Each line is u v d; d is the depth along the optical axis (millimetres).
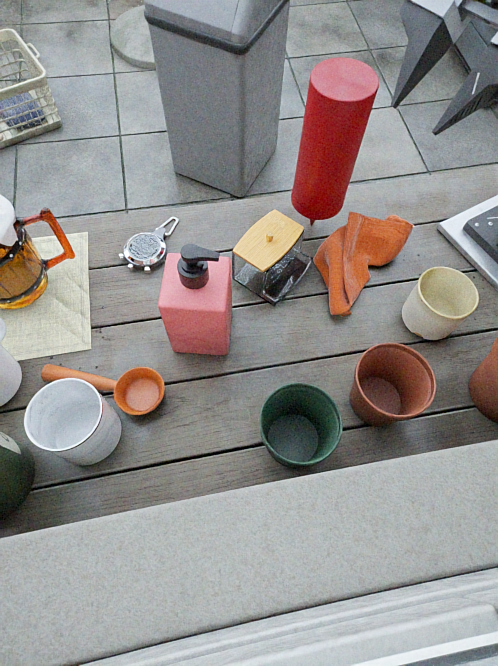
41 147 1962
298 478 406
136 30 2229
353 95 478
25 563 368
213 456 536
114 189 1866
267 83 1582
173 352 597
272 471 530
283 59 1631
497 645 251
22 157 1931
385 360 546
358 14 2493
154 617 354
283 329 618
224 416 559
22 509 504
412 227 646
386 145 2034
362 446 547
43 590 360
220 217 707
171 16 1329
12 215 521
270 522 387
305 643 257
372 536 384
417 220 715
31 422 472
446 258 682
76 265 655
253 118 1594
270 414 518
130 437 544
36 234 680
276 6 1393
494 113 2154
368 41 2385
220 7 1272
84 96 2123
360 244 658
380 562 376
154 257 647
